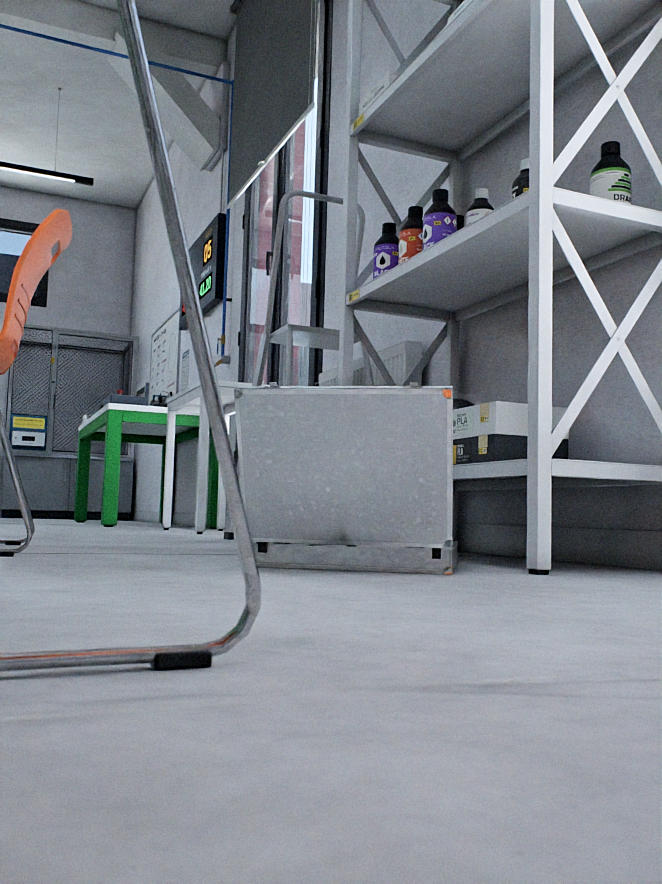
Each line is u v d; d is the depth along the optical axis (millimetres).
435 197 2240
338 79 3880
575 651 663
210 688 486
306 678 524
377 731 399
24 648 607
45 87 6627
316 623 791
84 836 262
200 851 252
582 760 360
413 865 246
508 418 1946
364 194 3525
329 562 1582
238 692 477
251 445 1528
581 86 2241
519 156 2488
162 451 6645
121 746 362
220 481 4685
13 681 491
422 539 1516
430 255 2065
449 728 409
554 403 2265
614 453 2039
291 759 350
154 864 242
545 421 1627
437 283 2380
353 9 2626
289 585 1208
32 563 1533
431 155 2715
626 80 1783
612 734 406
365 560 1570
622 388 2027
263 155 4579
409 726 410
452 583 1329
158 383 7415
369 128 2604
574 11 1742
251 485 1549
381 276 2318
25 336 8669
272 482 1540
